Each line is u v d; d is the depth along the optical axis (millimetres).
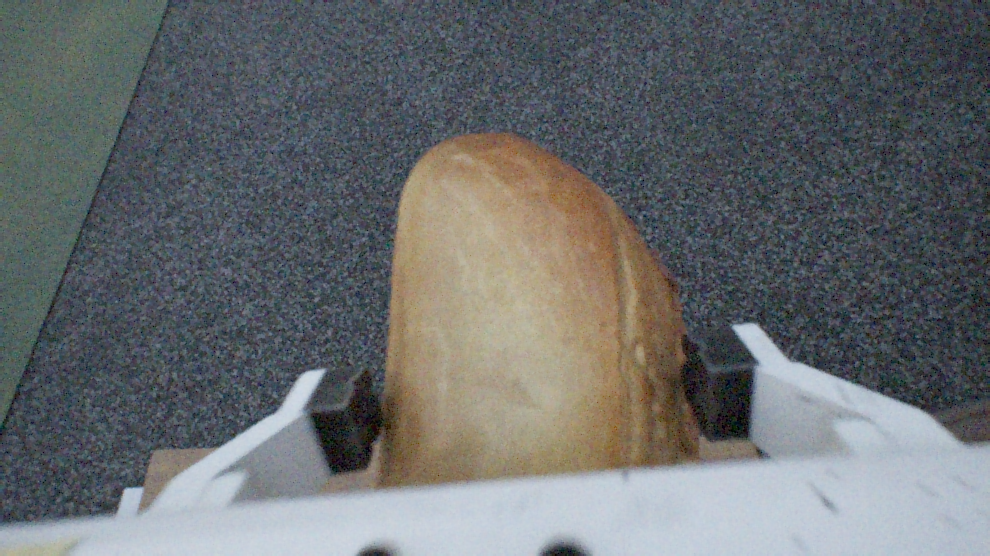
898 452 65
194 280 1811
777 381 92
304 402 107
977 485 58
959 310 1374
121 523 73
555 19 2075
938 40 1741
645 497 62
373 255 1738
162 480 718
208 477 89
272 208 1893
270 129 2067
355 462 110
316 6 2352
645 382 107
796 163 1632
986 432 302
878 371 1341
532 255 109
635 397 104
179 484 89
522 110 1903
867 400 82
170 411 1612
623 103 1842
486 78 1999
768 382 94
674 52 1903
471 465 98
